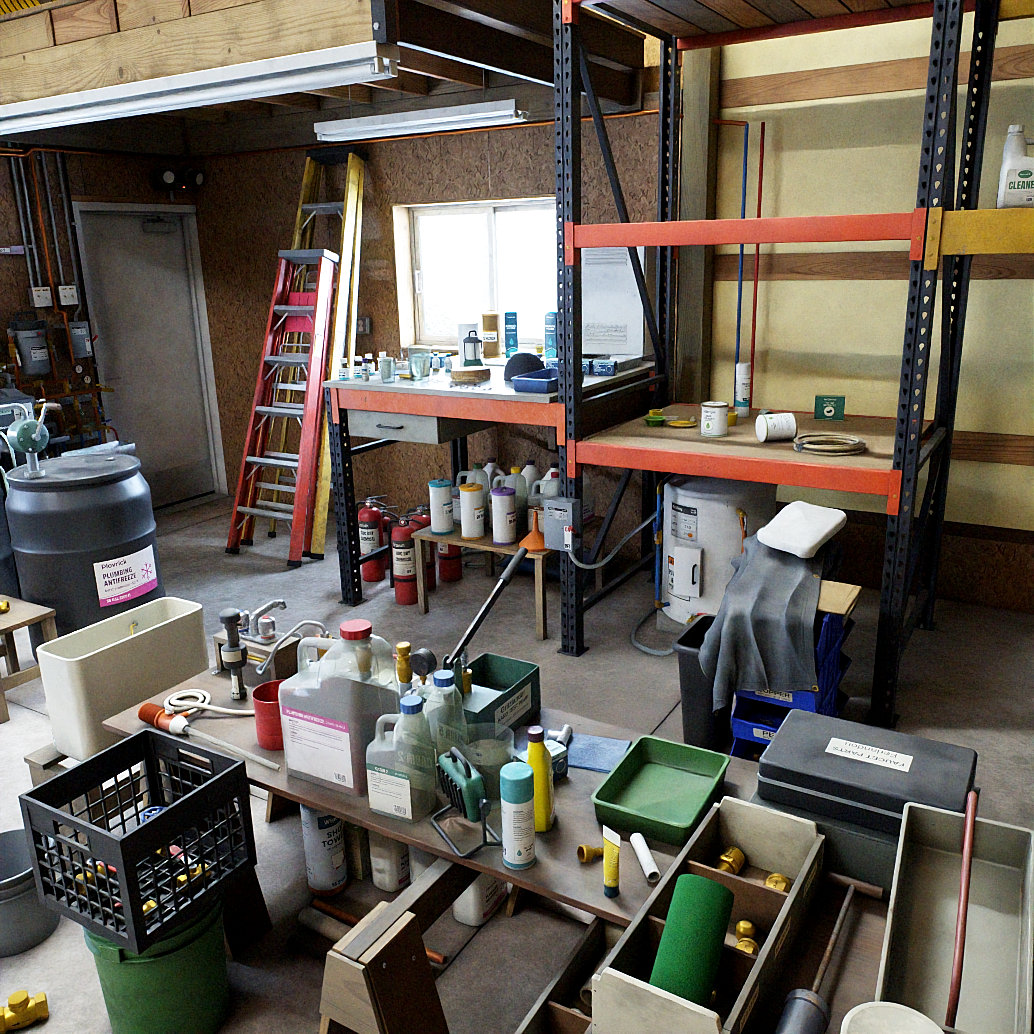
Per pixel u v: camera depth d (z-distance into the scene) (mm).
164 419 6547
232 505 6680
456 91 5080
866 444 3655
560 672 3927
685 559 3995
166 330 6471
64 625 3839
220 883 2053
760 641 2887
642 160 4681
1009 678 3771
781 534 3171
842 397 4117
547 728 2302
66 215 5559
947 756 1750
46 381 5484
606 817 1897
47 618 3724
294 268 5578
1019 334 4148
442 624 4462
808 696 2887
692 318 4764
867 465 3316
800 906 1570
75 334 5654
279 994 2258
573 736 2255
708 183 4570
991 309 4180
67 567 3773
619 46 4306
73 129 5528
